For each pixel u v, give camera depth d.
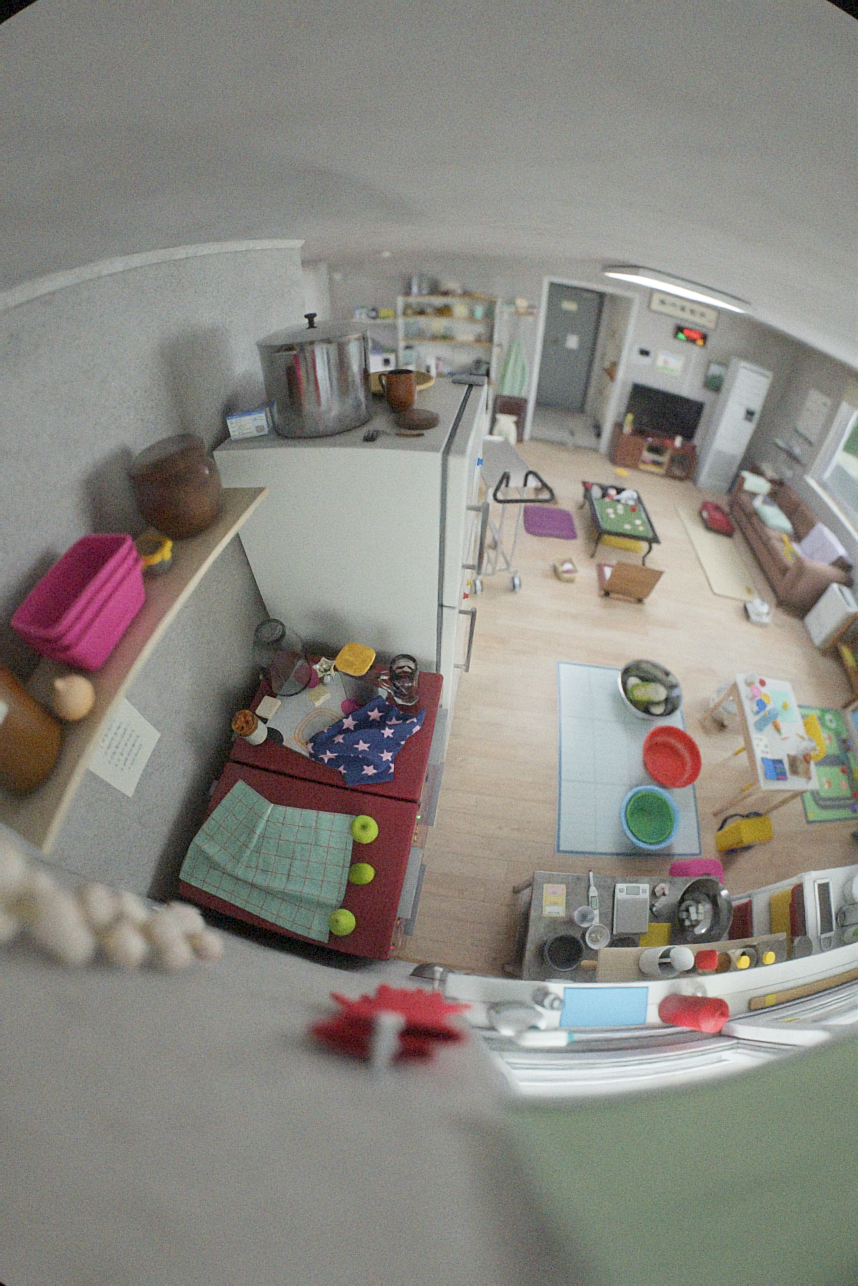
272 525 1.152
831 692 2.502
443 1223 0.061
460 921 1.726
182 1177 0.053
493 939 1.668
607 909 1.357
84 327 0.473
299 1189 0.071
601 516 3.267
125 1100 0.087
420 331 3.939
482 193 0.441
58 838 0.626
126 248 0.407
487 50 0.059
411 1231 0.054
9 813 0.406
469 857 1.927
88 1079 0.087
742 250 0.379
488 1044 0.640
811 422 2.950
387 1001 0.383
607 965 0.912
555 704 2.487
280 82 0.078
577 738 2.337
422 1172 0.102
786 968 0.655
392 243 1.644
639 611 2.999
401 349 4.044
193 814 1.179
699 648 2.777
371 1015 0.287
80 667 0.556
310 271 3.279
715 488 4.404
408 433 0.978
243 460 0.983
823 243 0.173
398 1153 0.119
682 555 3.488
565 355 5.210
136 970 0.298
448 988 0.738
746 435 3.737
